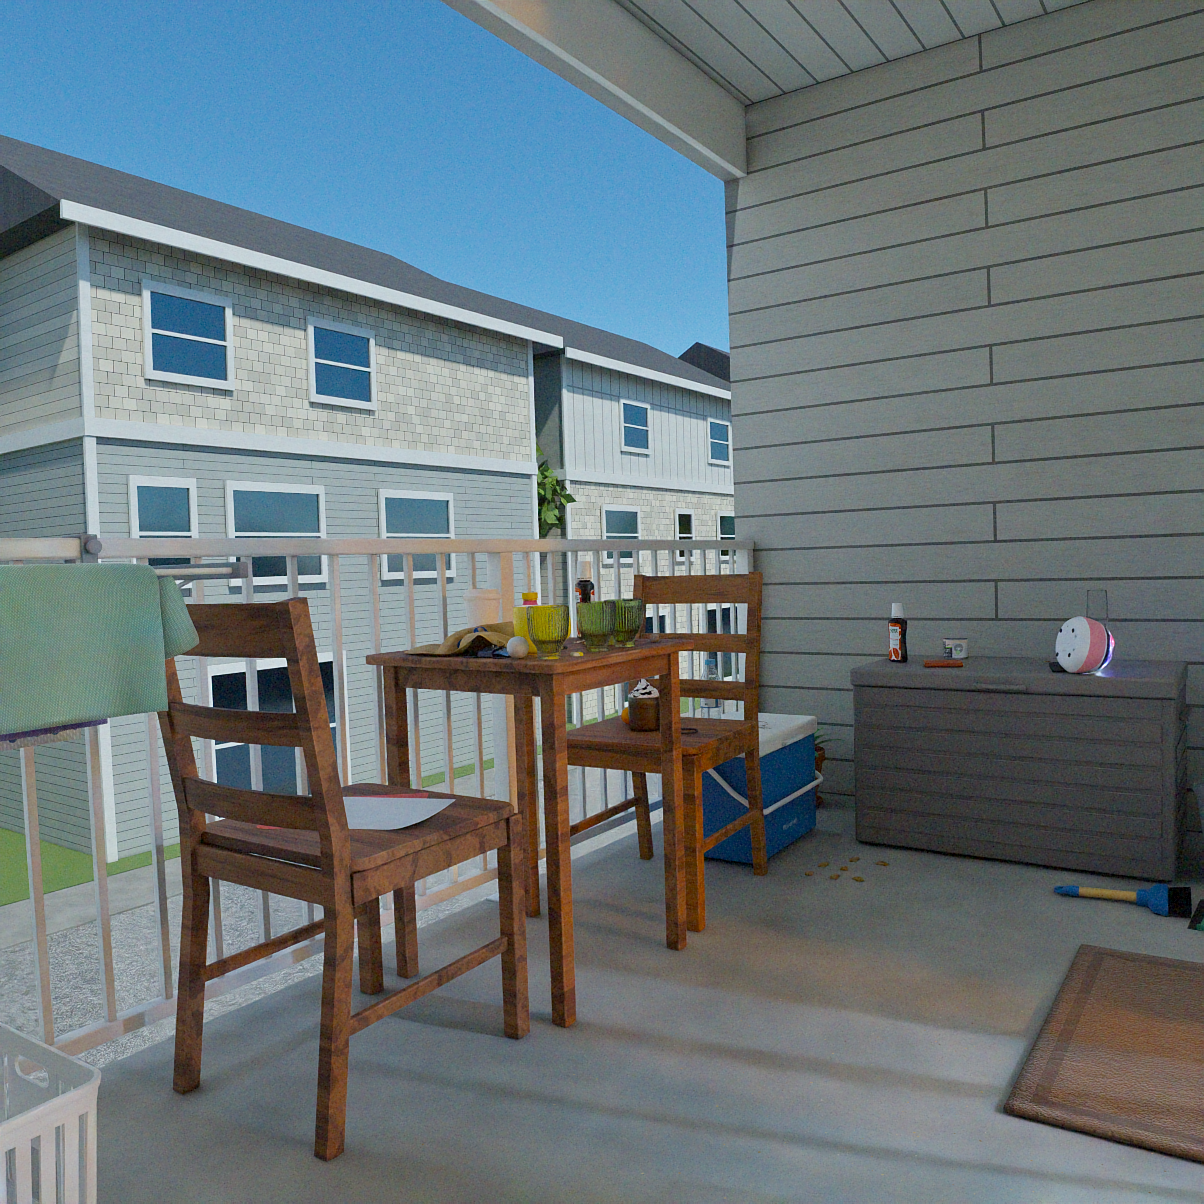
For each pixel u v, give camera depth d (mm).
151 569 1270
